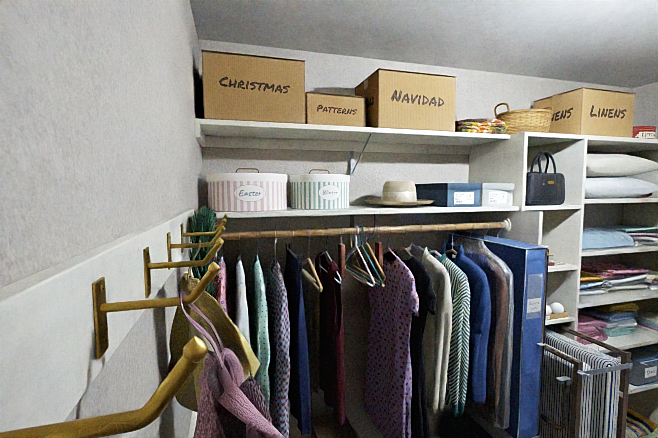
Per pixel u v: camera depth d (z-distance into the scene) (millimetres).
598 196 1866
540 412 1551
